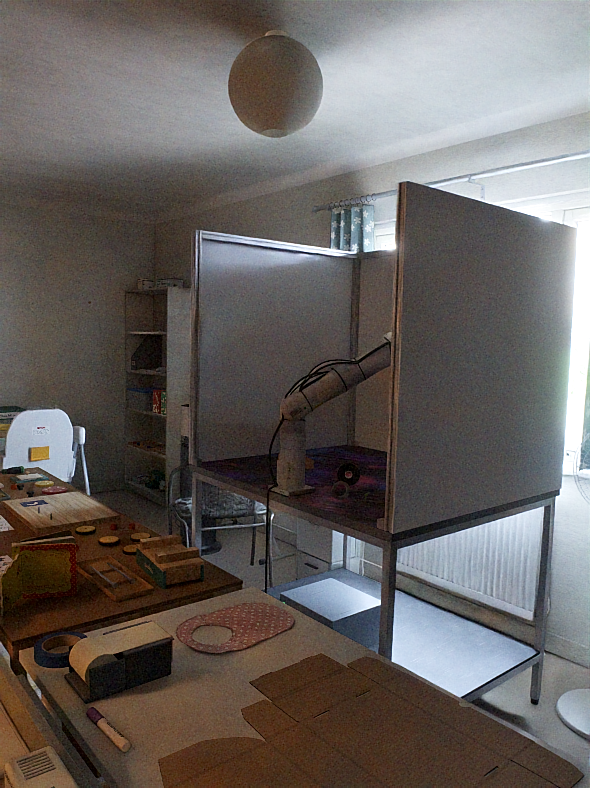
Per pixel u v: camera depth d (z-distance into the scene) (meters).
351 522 1.891
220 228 4.876
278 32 2.164
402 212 1.692
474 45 2.229
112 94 2.786
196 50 2.334
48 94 2.790
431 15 2.029
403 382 1.735
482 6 1.958
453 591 3.166
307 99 2.127
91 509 2.339
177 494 5.154
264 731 1.062
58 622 1.450
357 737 1.051
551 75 2.454
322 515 1.994
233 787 0.923
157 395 5.234
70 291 5.269
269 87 2.069
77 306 5.318
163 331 5.586
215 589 1.687
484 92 2.657
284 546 4.260
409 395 1.755
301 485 2.198
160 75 2.571
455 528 1.972
